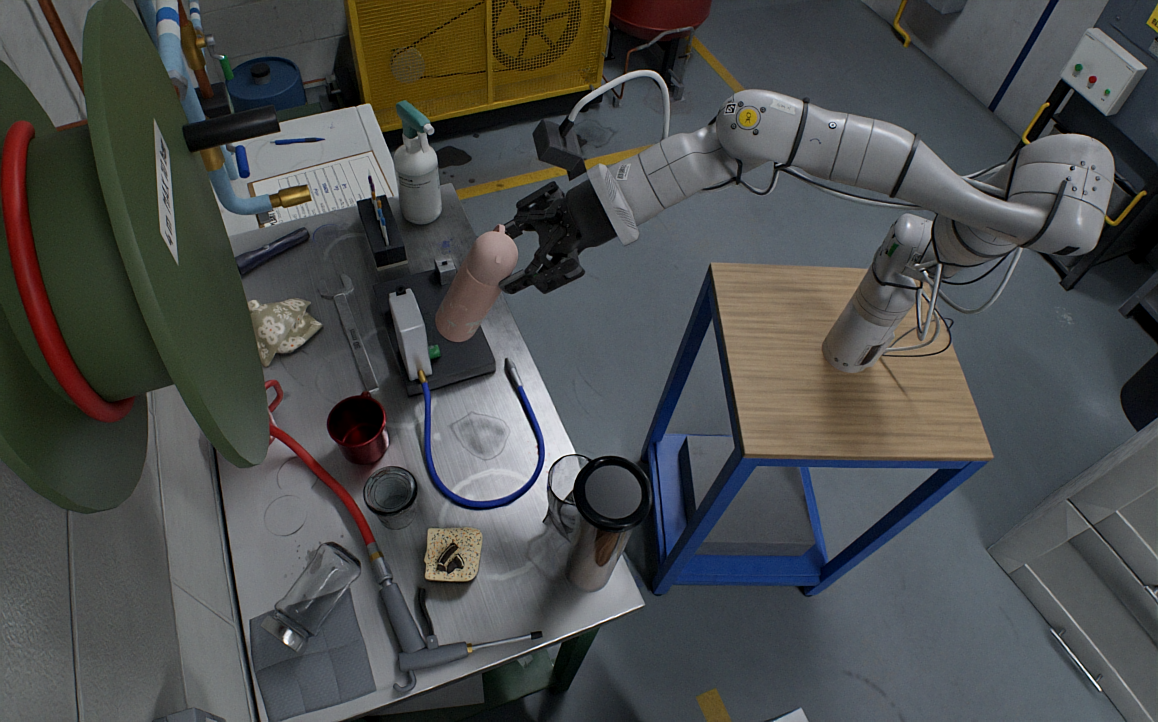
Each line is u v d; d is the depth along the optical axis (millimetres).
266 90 2448
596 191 722
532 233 2630
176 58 668
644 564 1913
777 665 1764
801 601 1862
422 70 2596
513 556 1006
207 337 450
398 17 2513
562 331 2367
